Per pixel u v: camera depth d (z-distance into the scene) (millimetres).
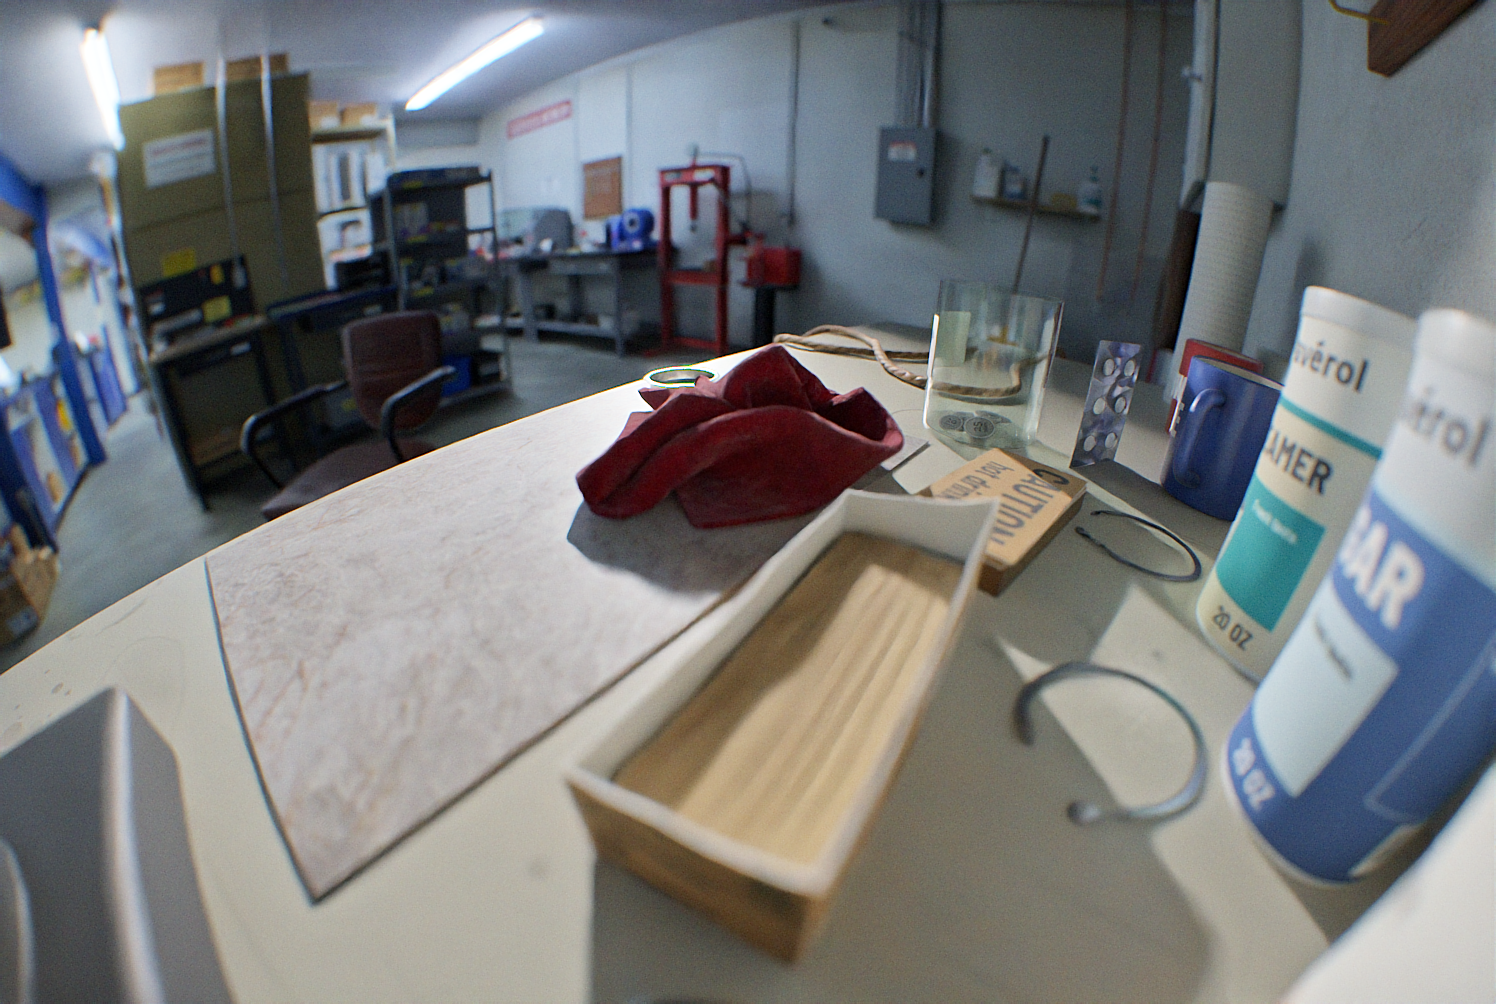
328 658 171
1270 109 431
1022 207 2725
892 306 3539
